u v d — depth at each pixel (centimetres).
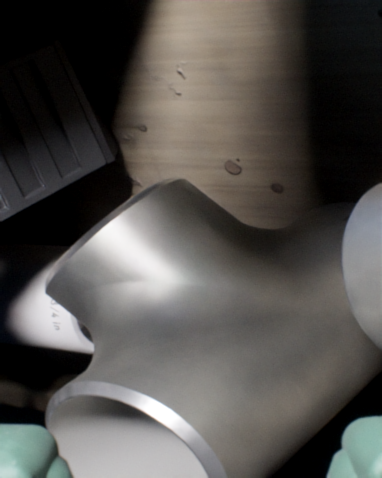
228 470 22.6
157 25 29.8
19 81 29.2
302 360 24.6
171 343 24.1
